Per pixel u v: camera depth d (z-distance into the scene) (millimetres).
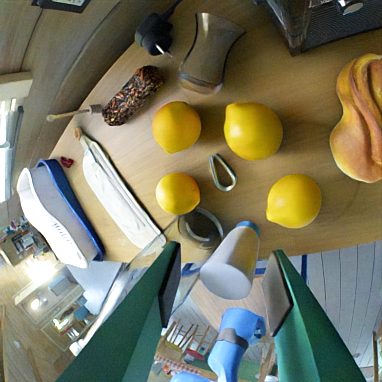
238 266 183
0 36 117
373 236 191
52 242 696
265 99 197
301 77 167
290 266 69
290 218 181
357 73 115
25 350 2863
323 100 166
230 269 184
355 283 1084
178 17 189
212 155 258
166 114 202
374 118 115
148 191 351
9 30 121
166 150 240
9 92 213
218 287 204
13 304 3302
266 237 276
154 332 54
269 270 80
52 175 448
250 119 163
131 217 398
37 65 228
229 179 265
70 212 497
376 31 96
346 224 207
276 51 165
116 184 376
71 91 387
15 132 307
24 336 3166
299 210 173
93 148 363
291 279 62
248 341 543
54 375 2796
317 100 170
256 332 592
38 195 420
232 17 165
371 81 108
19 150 476
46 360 3322
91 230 529
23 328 3250
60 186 470
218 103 225
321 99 167
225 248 212
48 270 4507
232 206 282
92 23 215
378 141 120
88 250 515
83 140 368
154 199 353
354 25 87
